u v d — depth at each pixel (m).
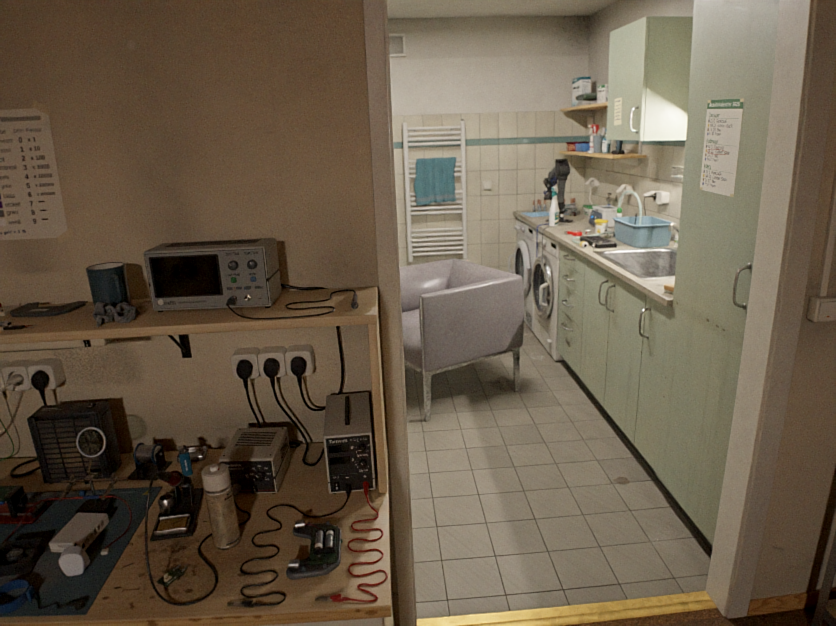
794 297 1.522
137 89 1.281
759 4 1.602
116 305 1.235
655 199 3.553
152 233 1.377
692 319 2.117
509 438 3.049
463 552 2.223
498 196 4.904
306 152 1.348
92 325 1.181
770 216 1.537
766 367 1.592
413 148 4.744
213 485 1.095
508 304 3.354
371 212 1.398
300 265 1.423
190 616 0.974
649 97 3.027
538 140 4.790
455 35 4.520
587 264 3.251
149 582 1.054
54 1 1.215
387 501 1.282
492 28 4.522
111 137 1.307
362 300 1.285
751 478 1.694
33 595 1.008
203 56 1.272
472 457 2.884
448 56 4.562
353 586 1.036
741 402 1.719
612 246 3.264
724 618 1.844
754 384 1.650
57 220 1.350
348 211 1.393
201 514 1.253
